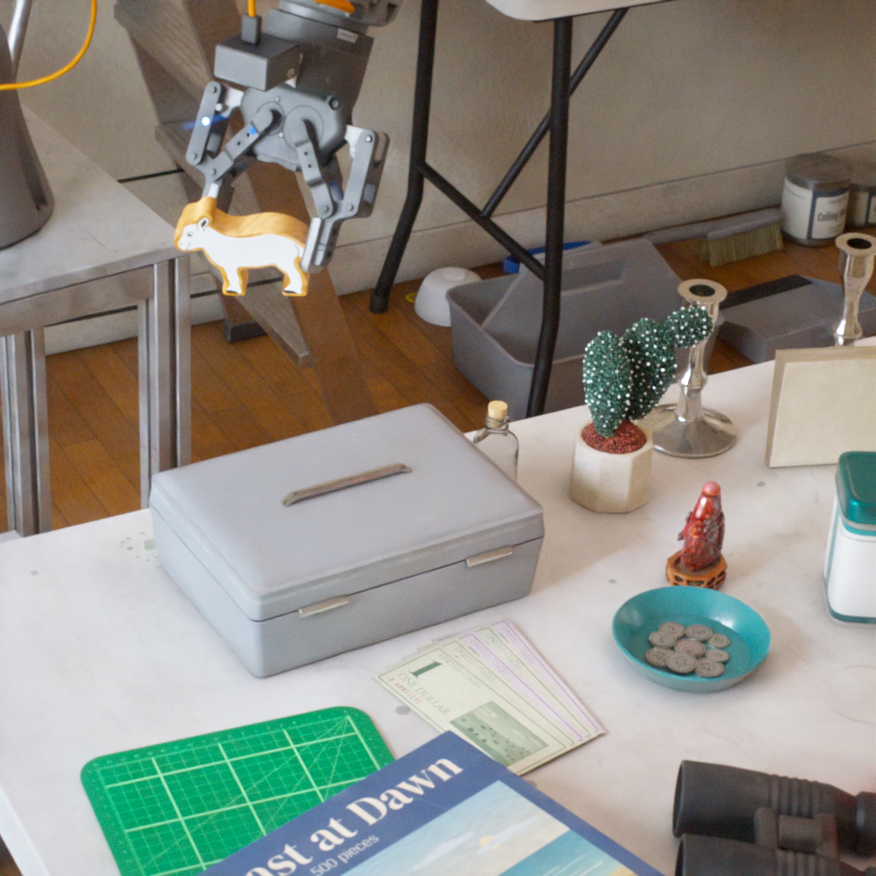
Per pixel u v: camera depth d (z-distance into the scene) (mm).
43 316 2420
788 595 2013
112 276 2446
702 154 4194
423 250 4000
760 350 3824
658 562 2045
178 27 3352
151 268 2468
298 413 3653
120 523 2057
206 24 3103
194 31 3109
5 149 2431
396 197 3940
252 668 1882
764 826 1703
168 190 3736
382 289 3900
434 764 1730
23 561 2004
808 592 2018
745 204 4278
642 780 1805
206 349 3800
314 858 1642
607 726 1857
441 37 3835
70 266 2419
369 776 1716
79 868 1698
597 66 4002
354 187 1692
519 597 1990
